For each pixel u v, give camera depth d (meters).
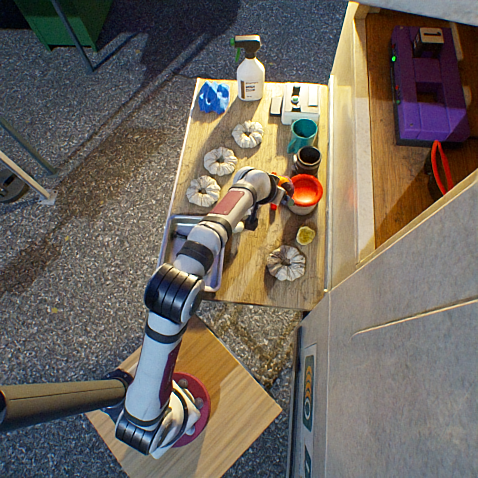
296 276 0.984
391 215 0.727
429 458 0.291
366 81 0.875
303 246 1.037
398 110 0.790
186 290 0.446
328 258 0.967
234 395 0.880
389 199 0.742
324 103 1.246
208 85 1.256
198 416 0.707
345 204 0.856
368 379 0.439
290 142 1.088
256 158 1.167
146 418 0.532
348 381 0.509
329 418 0.588
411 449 0.320
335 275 0.899
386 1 0.219
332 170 1.077
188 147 1.198
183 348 0.932
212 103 1.238
